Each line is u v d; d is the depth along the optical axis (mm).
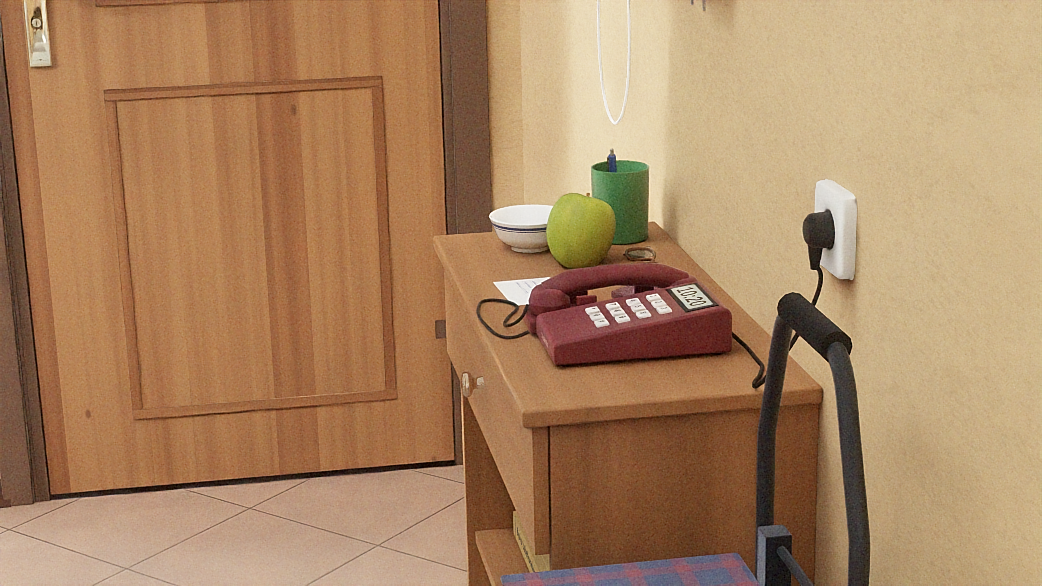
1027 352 1393
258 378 3692
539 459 1865
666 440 1882
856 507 1503
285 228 3614
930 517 1615
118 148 3509
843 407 1508
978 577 1518
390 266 3671
